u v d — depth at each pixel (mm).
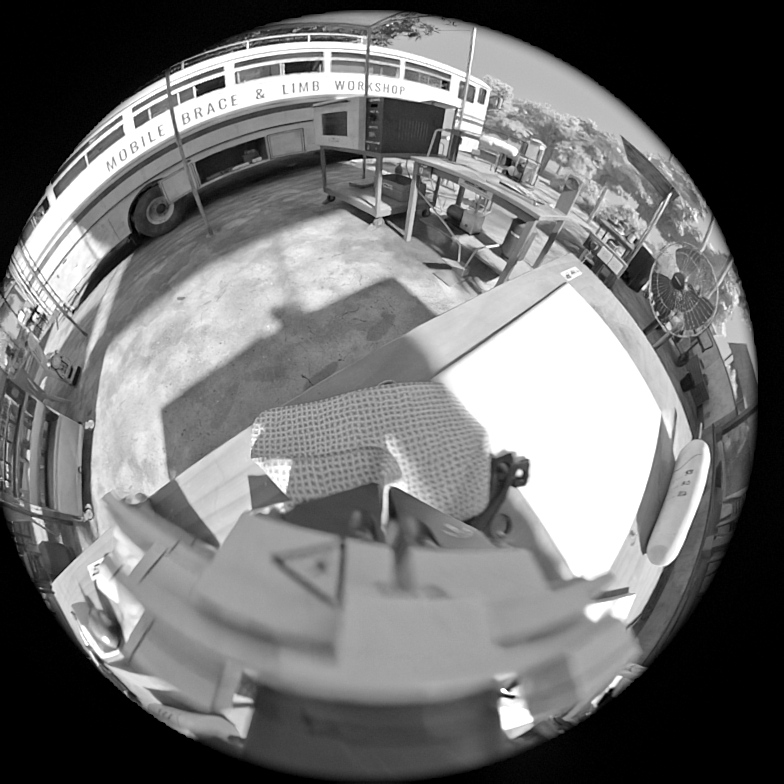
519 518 174
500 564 51
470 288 1432
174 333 1231
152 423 980
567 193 726
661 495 161
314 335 1220
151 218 1659
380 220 1643
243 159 2009
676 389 1283
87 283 1907
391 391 201
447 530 74
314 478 162
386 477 134
